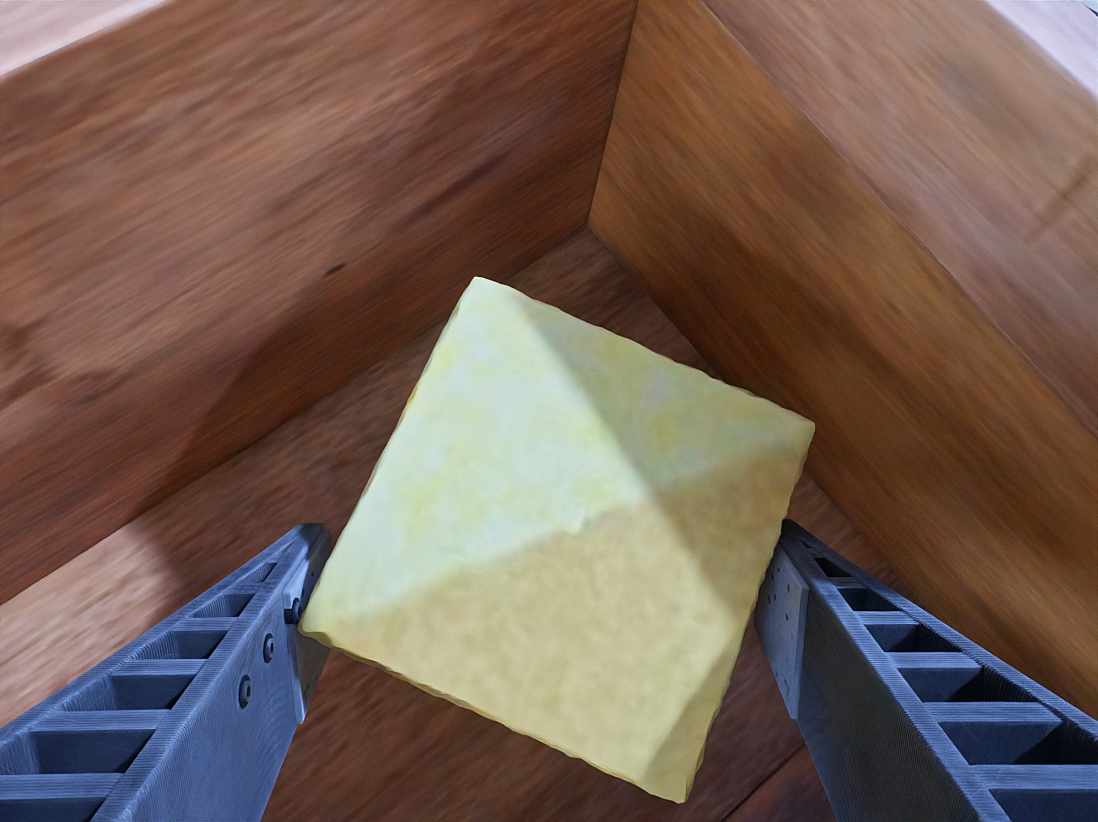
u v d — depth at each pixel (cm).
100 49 9.1
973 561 16.4
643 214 18.9
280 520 18.3
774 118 13.9
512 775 17.0
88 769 8.7
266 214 12.9
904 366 14.8
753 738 17.6
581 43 14.8
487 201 17.0
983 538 15.8
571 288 20.8
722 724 17.6
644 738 11.8
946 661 9.7
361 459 18.9
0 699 16.7
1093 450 12.5
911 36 11.1
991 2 10.0
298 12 10.3
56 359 12.5
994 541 15.6
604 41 15.2
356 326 17.6
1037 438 13.3
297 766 16.7
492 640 11.9
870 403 16.2
